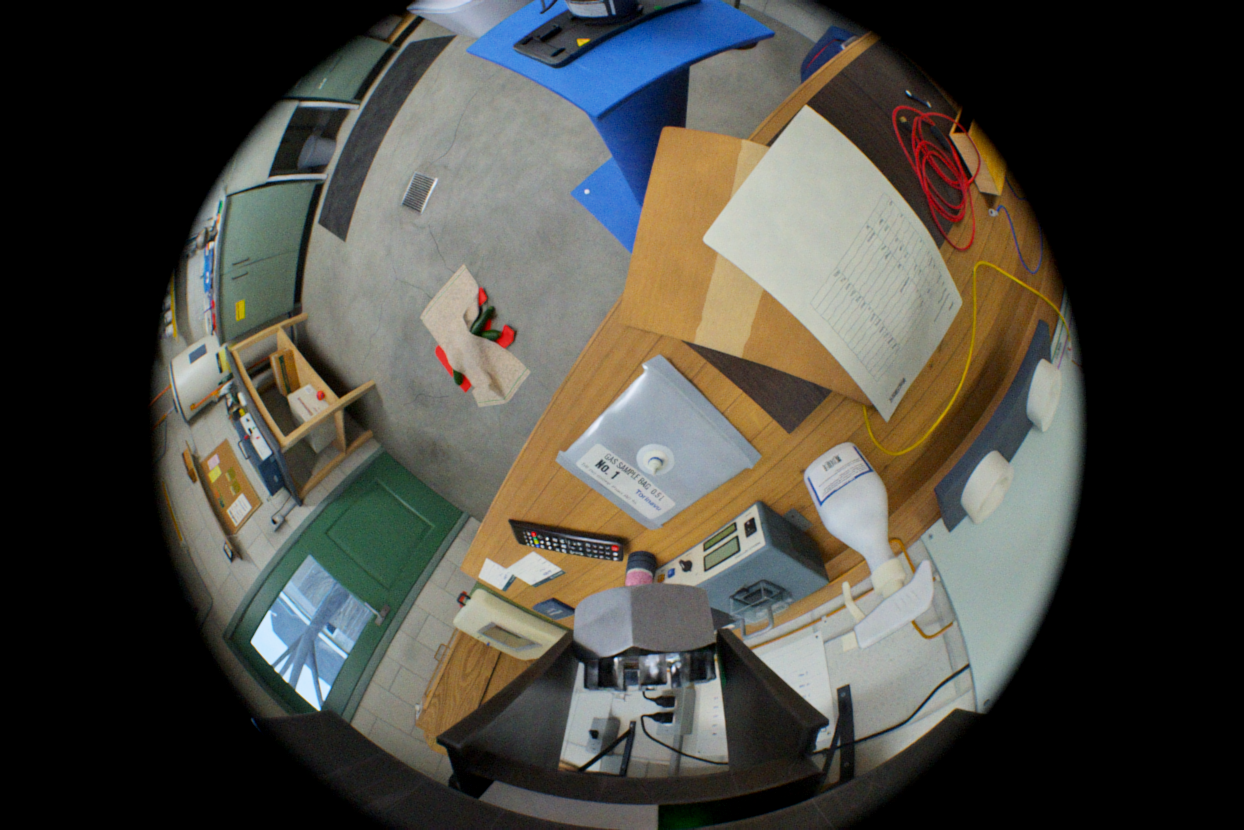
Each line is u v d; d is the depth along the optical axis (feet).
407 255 3.516
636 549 1.418
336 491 4.358
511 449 5.071
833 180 0.499
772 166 0.536
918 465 0.901
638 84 0.406
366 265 3.641
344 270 3.713
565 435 1.137
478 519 6.418
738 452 1.015
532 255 3.388
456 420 4.989
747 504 1.161
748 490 1.124
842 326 0.728
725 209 0.643
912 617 0.358
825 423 0.921
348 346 4.625
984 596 0.250
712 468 1.051
